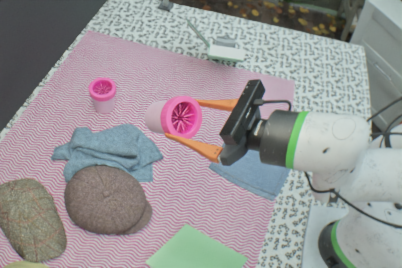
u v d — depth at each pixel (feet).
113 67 4.307
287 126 1.541
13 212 2.358
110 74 4.209
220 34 4.777
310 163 1.375
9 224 2.304
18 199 2.449
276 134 1.551
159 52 4.514
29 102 3.836
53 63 4.312
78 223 2.450
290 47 4.479
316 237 2.158
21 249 2.205
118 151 3.037
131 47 4.607
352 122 1.315
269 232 2.350
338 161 1.257
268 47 4.508
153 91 3.968
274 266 2.039
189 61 4.358
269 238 2.292
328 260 1.982
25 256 2.174
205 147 1.821
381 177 1.280
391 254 1.502
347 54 4.250
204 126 3.520
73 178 2.722
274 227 2.386
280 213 2.507
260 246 2.236
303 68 4.125
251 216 2.547
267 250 2.186
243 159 3.109
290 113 1.620
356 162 1.236
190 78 4.116
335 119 1.403
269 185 2.799
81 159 3.107
